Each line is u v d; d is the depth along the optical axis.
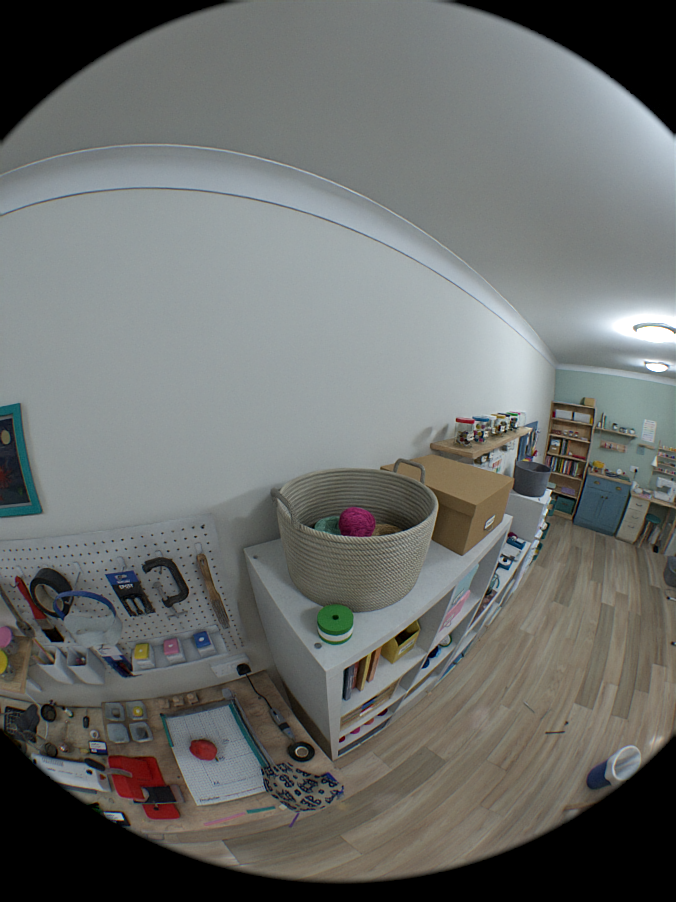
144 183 0.257
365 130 0.264
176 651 0.403
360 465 0.796
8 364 0.190
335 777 0.266
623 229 0.242
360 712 0.504
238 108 0.167
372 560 0.362
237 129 0.227
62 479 0.313
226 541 0.573
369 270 0.682
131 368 0.387
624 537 1.873
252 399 0.560
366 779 0.438
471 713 0.774
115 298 0.329
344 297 0.651
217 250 0.430
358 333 0.702
